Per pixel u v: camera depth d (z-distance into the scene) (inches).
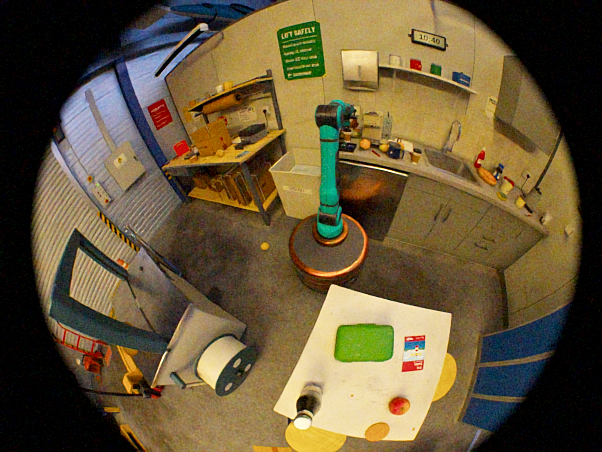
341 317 22.48
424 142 42.74
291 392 15.78
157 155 65.63
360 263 40.43
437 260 53.18
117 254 54.30
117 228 52.65
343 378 16.52
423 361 15.25
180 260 68.60
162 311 22.07
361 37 22.55
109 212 46.79
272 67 39.72
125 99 29.31
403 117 39.88
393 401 11.93
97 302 35.89
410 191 40.43
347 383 15.93
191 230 81.17
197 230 80.32
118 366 25.78
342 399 14.36
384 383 14.82
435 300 44.03
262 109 55.79
